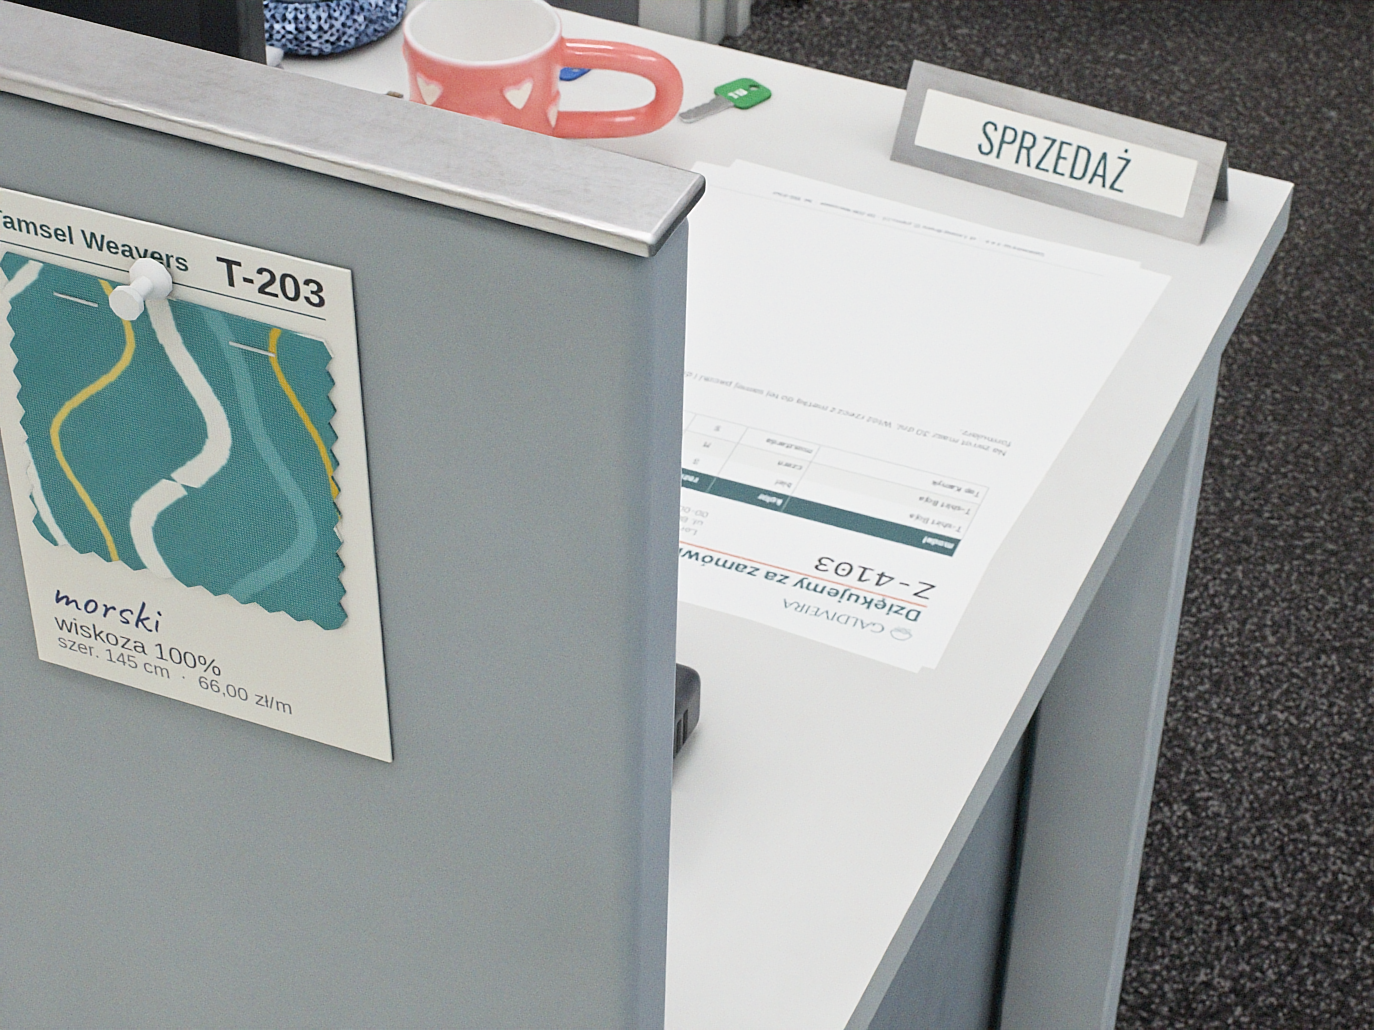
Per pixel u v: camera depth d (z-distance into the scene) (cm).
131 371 75.7
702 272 137.8
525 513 73.3
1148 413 130.5
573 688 76.0
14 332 76.6
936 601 120.4
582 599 74.2
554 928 81.3
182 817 85.0
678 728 111.5
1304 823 218.6
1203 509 246.4
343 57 152.0
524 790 78.8
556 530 73.2
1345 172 286.3
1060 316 135.8
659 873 81.0
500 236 69.0
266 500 76.3
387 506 75.1
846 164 145.3
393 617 77.2
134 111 71.1
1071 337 134.5
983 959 170.0
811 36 303.5
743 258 138.8
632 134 143.7
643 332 69.1
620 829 78.2
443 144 69.9
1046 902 169.0
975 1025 173.1
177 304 73.8
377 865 82.8
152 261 73.2
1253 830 217.9
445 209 69.3
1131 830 163.6
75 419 77.4
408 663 77.9
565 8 302.4
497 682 77.0
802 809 111.4
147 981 89.9
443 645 77.0
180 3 96.6
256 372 74.0
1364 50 304.0
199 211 72.1
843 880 108.6
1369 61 302.4
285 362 73.4
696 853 109.5
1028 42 303.6
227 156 71.0
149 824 85.8
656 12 297.7
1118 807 163.1
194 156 71.3
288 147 69.9
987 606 120.4
